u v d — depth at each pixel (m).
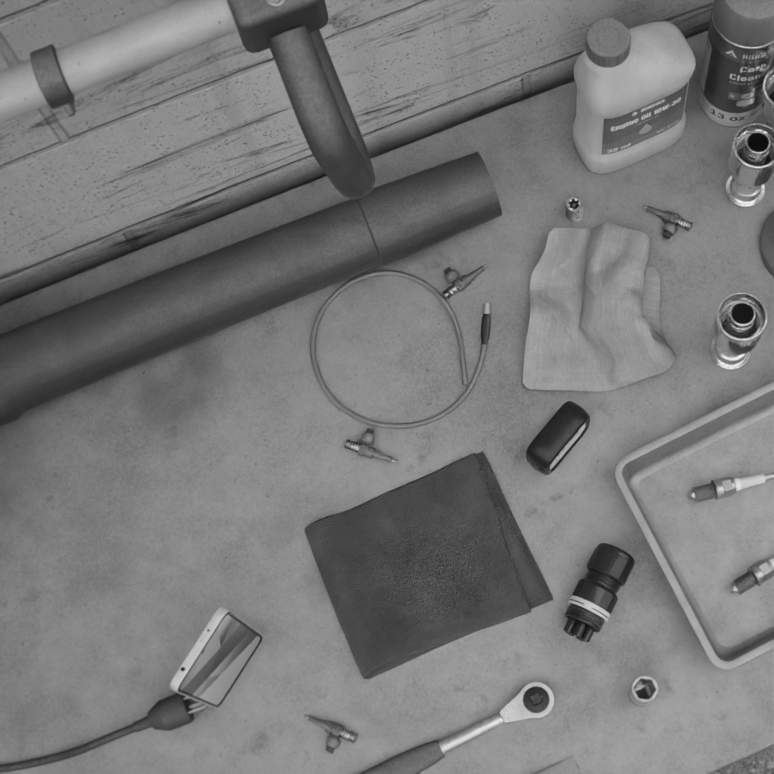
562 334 1.518
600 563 1.425
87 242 1.514
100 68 0.832
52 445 1.495
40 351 1.435
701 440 1.486
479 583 1.449
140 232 1.542
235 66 1.335
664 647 1.438
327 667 1.434
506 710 1.408
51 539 1.468
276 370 1.516
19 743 1.412
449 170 1.493
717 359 1.512
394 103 1.514
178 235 1.557
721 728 1.416
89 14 1.178
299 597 1.452
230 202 1.563
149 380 1.513
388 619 1.439
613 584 1.424
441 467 1.488
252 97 1.394
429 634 1.434
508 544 1.460
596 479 1.484
